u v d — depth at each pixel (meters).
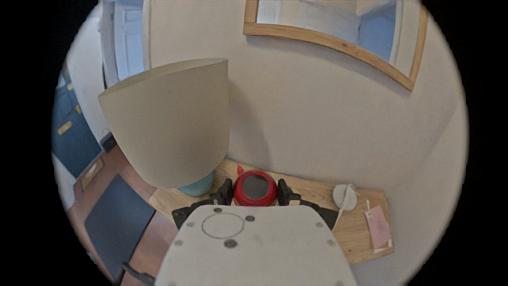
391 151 0.262
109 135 1.104
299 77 0.254
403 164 0.262
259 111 0.333
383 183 0.343
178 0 0.166
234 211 0.080
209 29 0.227
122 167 1.000
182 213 0.083
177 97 0.109
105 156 0.991
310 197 0.356
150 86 0.082
